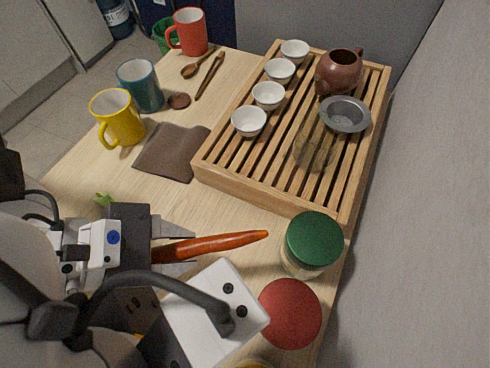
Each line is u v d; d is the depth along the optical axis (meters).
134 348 0.117
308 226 0.340
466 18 0.334
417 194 0.274
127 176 0.508
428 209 0.237
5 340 0.066
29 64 1.454
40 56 1.490
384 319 0.237
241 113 0.477
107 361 0.101
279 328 0.281
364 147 0.455
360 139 0.484
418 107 0.393
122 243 0.216
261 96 0.519
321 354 0.389
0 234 0.078
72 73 1.764
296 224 0.342
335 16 0.593
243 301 0.116
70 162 0.528
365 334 0.265
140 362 0.112
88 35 1.711
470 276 0.153
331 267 0.414
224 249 0.311
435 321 0.168
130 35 2.024
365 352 0.249
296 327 0.281
